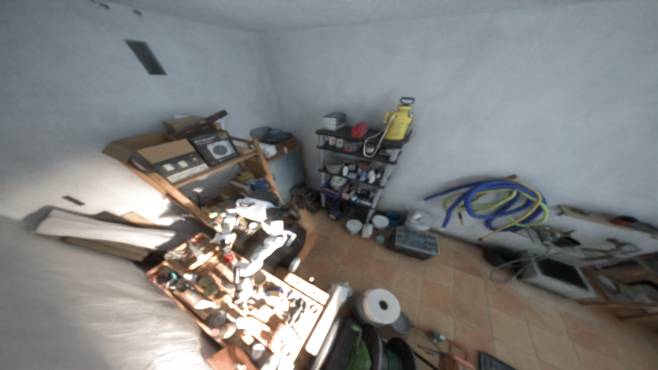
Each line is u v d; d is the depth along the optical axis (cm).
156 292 117.2
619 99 99.3
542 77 106.3
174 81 132.4
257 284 116.8
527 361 141.6
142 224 152.7
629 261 189.9
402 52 127.3
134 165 129.7
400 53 128.2
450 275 200.9
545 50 98.5
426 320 164.0
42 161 98.9
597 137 113.8
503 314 169.1
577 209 144.1
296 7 95.3
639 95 95.3
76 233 107.7
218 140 139.3
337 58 150.9
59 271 79.6
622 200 131.5
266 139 208.8
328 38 143.3
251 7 96.6
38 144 95.6
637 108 98.7
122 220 138.0
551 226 171.2
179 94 137.9
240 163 211.9
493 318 166.2
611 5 81.0
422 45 119.8
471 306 174.5
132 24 105.0
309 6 92.7
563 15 88.4
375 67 142.0
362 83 155.6
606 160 119.7
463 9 92.8
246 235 222.3
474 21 102.5
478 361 141.1
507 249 211.2
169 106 135.8
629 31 84.0
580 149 121.9
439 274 201.7
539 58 101.5
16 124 88.1
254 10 101.8
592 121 109.9
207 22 128.5
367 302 116.6
